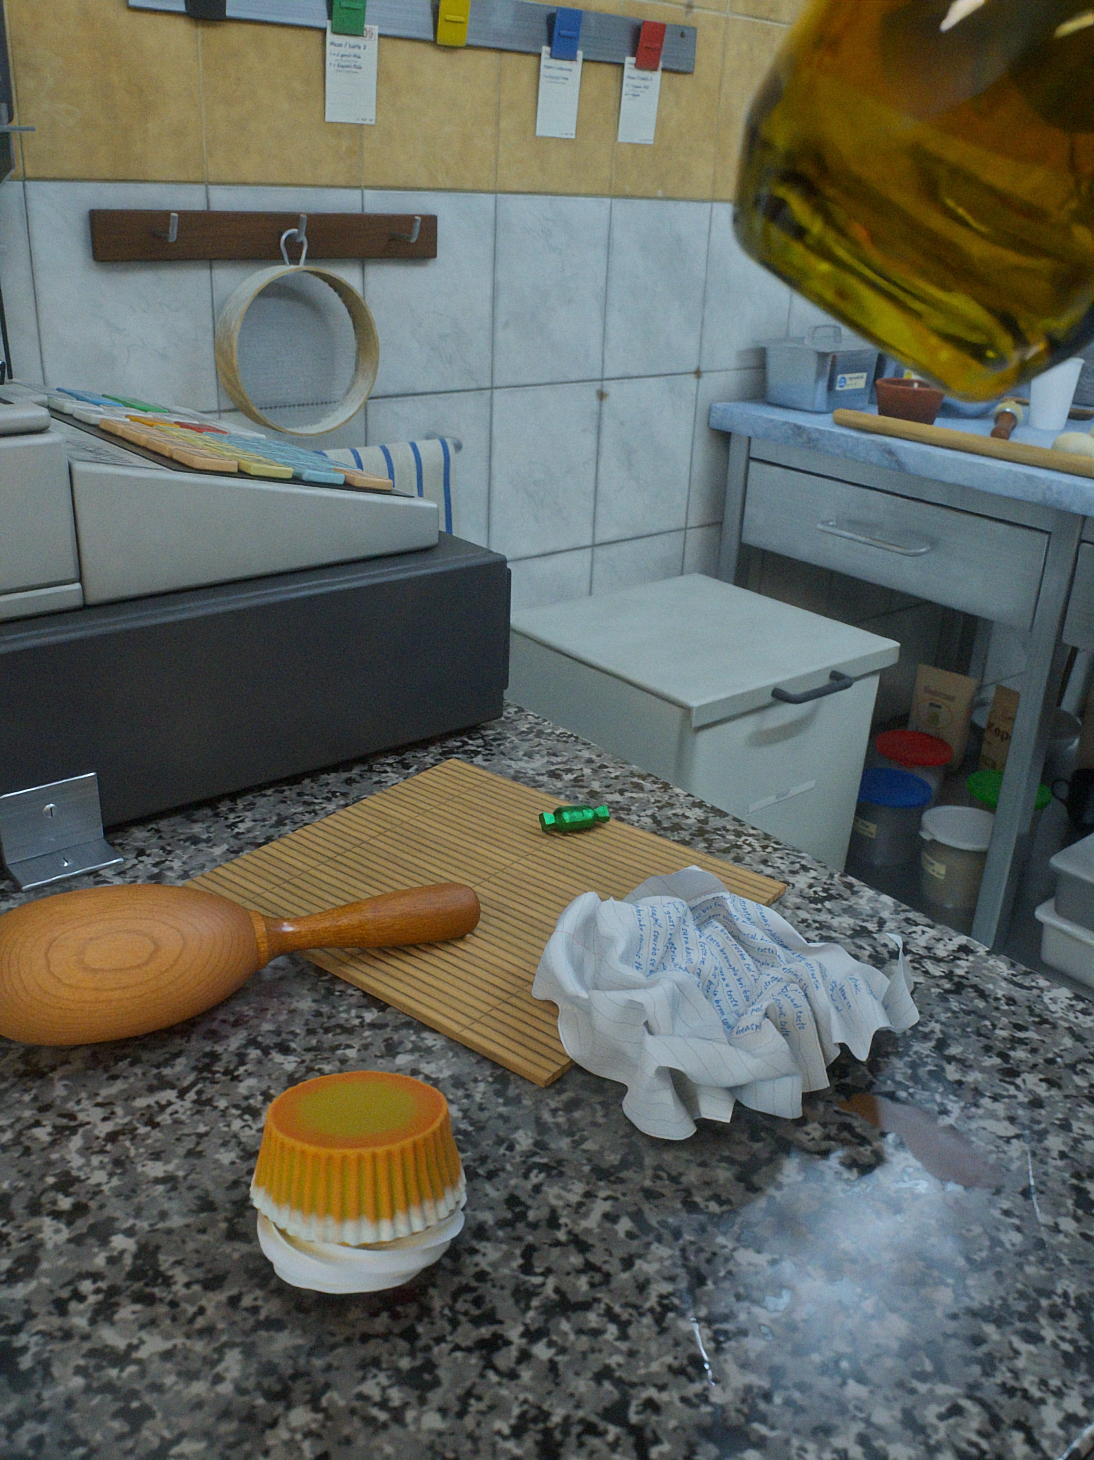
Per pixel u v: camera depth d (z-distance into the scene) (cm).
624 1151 45.0
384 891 59.7
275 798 69.2
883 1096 48.2
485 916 58.1
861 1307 38.9
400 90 156.2
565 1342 37.3
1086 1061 50.6
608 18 170.9
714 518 219.8
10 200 132.3
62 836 62.1
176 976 47.6
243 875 60.5
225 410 156.0
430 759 74.6
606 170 180.3
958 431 179.3
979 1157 45.2
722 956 53.7
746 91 191.9
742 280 204.9
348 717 71.3
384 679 72.0
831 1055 48.0
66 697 60.2
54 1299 37.9
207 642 64.0
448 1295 38.8
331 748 71.3
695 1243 41.1
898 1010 48.3
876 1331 38.1
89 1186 42.2
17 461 57.9
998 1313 38.8
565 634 180.1
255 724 67.5
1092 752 239.6
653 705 164.3
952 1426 35.1
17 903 58.3
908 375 214.5
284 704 68.3
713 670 169.1
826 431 192.3
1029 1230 42.1
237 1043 49.6
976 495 178.2
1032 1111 47.7
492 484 186.4
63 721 60.5
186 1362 36.1
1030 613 175.7
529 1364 36.6
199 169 143.9
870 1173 44.4
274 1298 38.3
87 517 60.9
